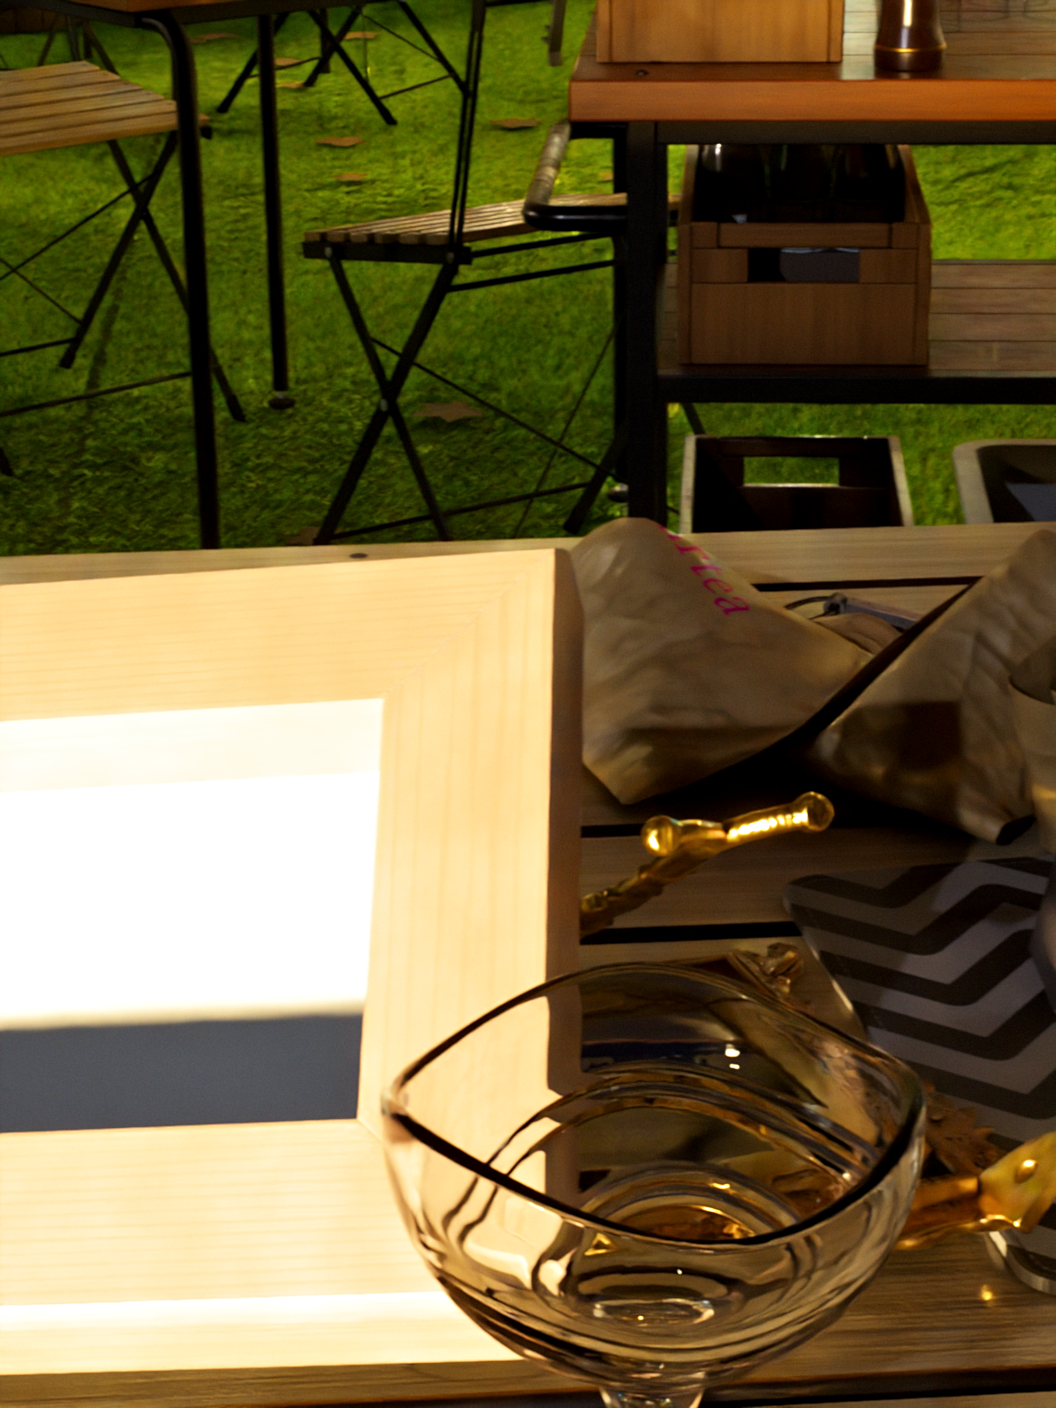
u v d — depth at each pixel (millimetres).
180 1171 673
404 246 3266
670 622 1109
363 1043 684
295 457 4183
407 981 690
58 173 6211
